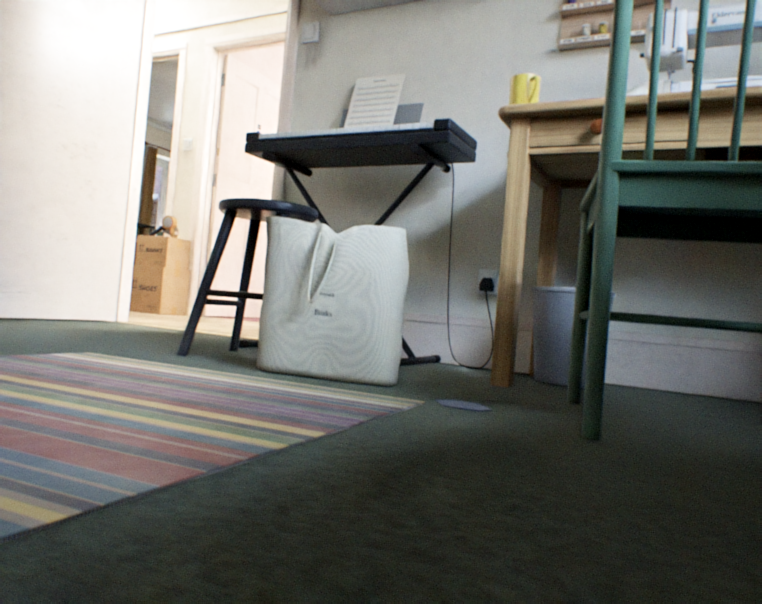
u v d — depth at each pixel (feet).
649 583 1.488
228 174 16.513
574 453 2.913
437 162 7.039
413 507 1.914
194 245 15.742
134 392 3.479
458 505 1.971
